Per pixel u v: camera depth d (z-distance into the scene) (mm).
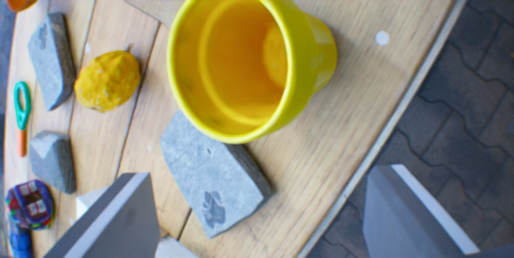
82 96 414
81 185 605
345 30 306
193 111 290
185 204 461
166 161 420
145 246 97
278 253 394
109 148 532
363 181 1198
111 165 538
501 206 943
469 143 979
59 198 673
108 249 74
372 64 299
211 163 382
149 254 100
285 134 360
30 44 570
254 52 338
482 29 894
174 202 472
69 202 647
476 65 927
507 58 866
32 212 648
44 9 580
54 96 545
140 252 93
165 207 485
